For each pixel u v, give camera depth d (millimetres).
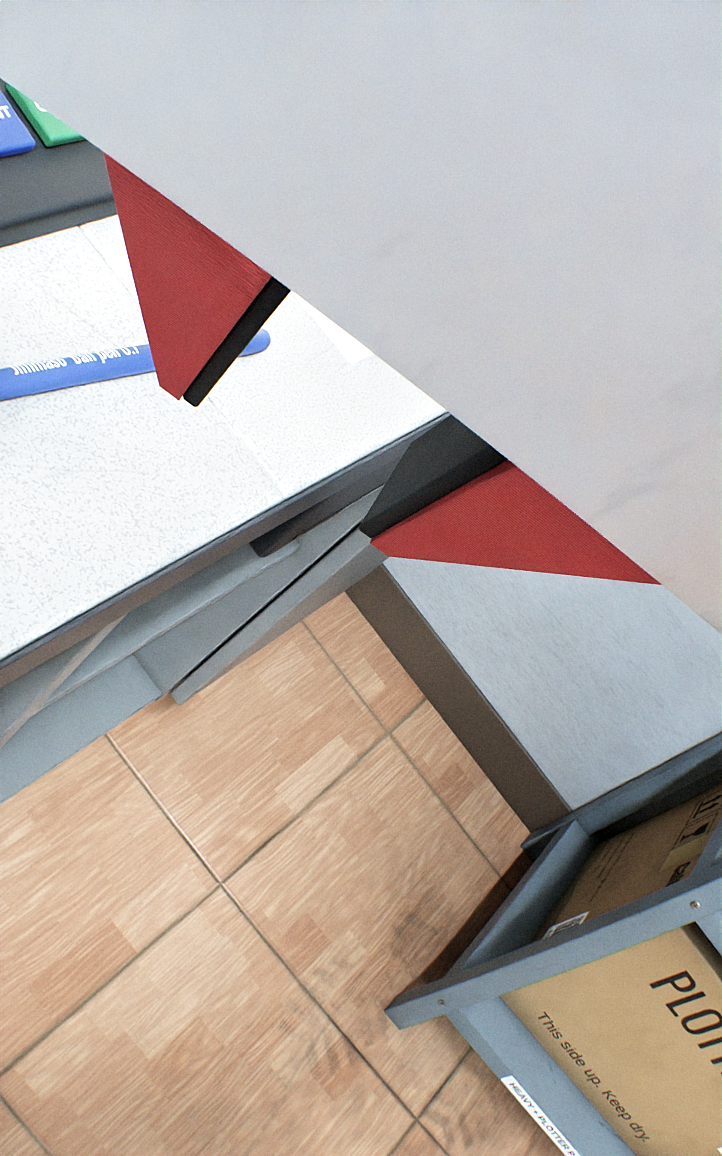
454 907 1583
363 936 1463
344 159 52
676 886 1126
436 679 1741
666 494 61
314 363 473
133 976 1238
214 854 1392
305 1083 1294
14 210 387
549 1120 1335
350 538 1108
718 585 66
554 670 1628
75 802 1310
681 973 1218
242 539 419
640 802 1575
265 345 447
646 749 1592
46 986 1167
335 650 1700
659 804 1614
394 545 122
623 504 64
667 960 1222
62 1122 1093
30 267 399
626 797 1585
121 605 363
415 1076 1392
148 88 54
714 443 55
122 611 375
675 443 57
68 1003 1172
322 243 58
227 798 1448
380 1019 1409
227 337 105
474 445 104
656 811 1621
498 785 1753
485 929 1457
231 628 1237
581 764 1663
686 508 61
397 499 117
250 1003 1310
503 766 1734
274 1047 1297
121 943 1251
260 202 57
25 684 667
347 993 1400
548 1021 1359
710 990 1205
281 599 1187
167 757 1424
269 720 1556
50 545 345
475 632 1679
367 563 1385
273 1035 1305
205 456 406
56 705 1246
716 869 1089
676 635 1501
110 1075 1155
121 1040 1186
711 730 1523
